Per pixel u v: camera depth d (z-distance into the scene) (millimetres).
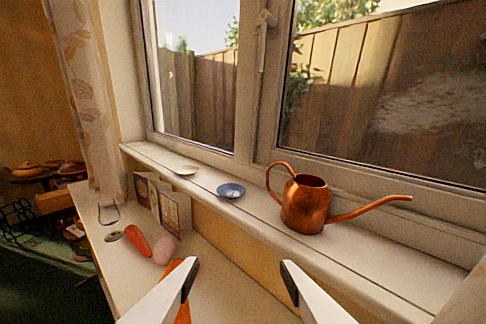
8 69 1360
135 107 989
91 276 1100
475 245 277
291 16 418
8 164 1472
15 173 1276
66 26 513
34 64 1449
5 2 1282
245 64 491
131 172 987
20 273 1138
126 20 866
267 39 453
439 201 307
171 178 582
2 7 1278
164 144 934
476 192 284
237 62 508
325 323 67
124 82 921
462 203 290
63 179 1279
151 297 79
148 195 685
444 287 261
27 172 1291
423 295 248
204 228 572
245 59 487
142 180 681
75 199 759
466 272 287
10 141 1451
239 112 542
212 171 651
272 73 463
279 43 434
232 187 520
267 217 402
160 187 648
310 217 338
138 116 1012
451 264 301
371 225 368
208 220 544
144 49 901
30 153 1550
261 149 540
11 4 1302
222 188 508
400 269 287
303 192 335
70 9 506
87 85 567
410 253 320
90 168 829
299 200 337
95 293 1044
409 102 319
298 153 471
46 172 1417
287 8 412
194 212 594
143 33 876
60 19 504
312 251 314
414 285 261
